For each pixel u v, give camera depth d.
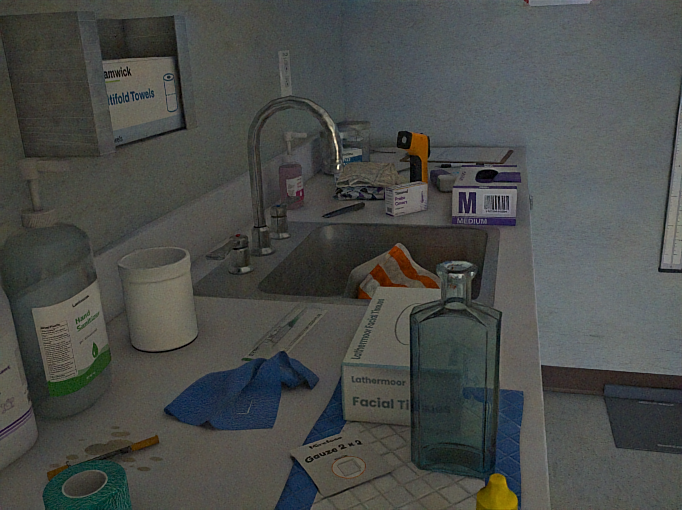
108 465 0.532
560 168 2.178
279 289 1.140
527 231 1.262
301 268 1.256
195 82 1.218
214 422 0.663
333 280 1.388
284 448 0.627
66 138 0.776
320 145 1.928
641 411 2.266
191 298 0.852
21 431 0.629
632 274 2.229
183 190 1.189
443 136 2.241
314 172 1.880
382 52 2.203
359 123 1.960
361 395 0.648
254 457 0.616
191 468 0.604
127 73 0.838
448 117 2.217
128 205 1.019
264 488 0.572
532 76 2.109
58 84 0.756
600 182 2.160
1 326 0.598
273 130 1.622
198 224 1.192
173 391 0.740
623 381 2.353
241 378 0.716
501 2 2.063
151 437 0.640
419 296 0.810
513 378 0.733
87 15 0.739
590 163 2.149
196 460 0.616
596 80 2.066
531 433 0.632
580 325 2.332
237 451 0.626
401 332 0.711
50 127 0.777
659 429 2.161
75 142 0.775
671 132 2.059
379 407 0.648
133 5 1.012
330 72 2.101
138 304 0.816
